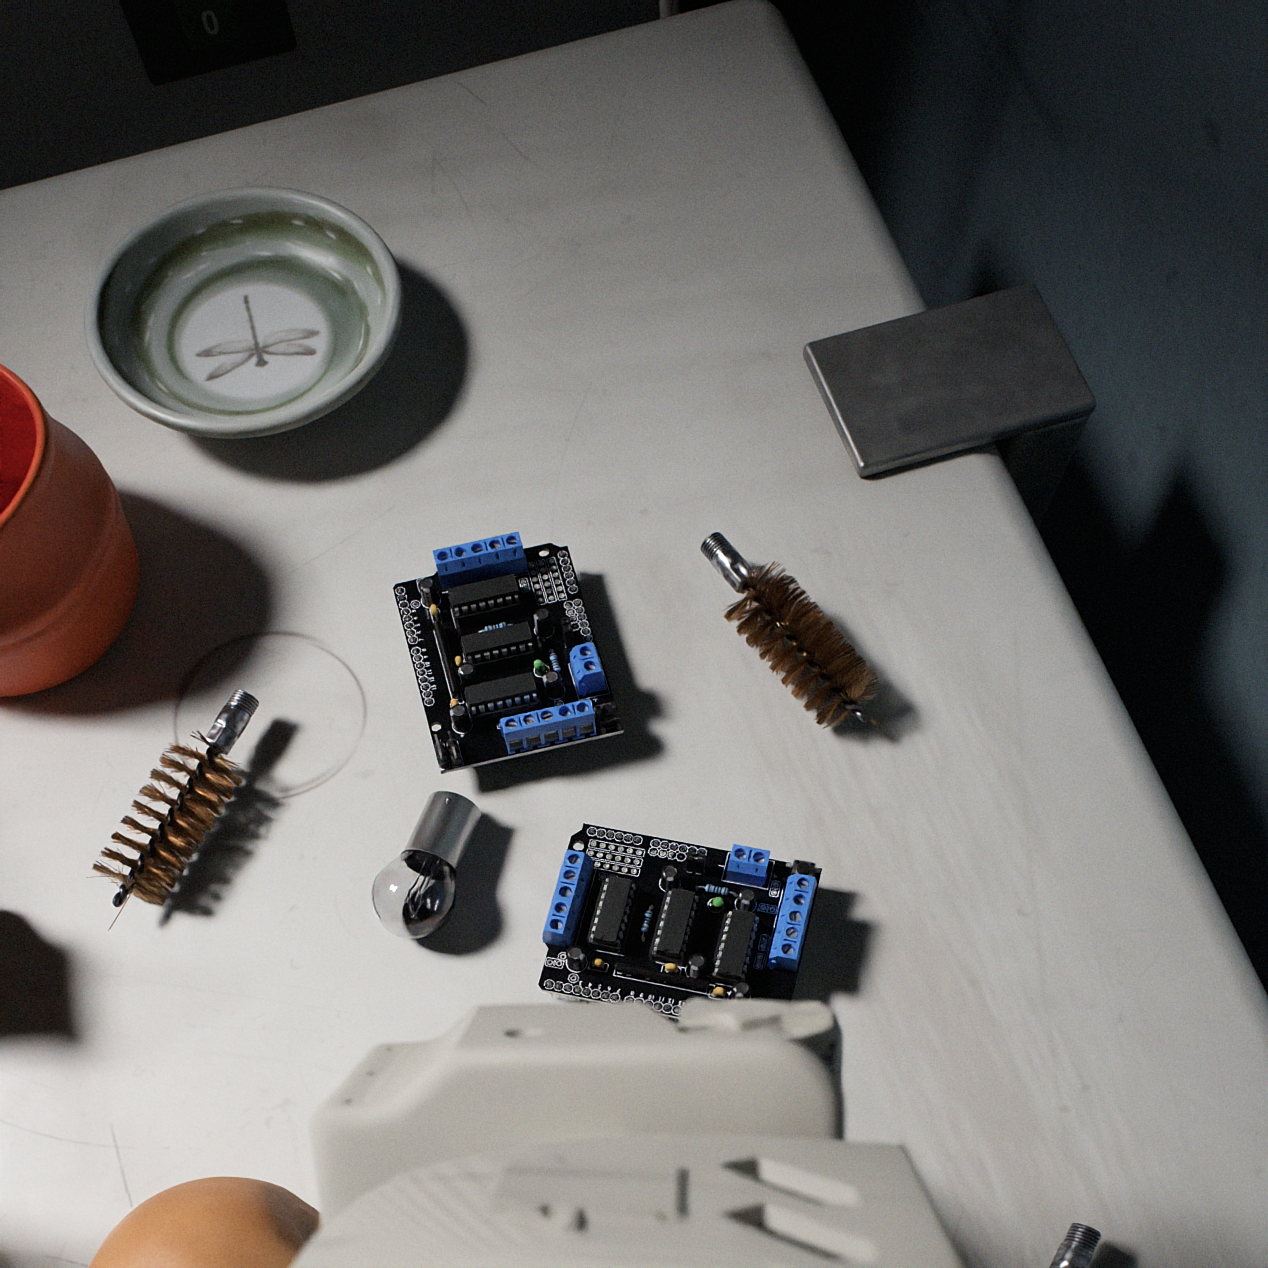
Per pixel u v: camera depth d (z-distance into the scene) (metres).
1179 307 0.455
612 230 0.427
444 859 0.356
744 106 0.438
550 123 0.439
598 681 0.367
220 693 0.389
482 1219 0.127
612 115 0.439
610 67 0.444
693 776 0.377
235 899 0.373
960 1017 0.356
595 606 0.392
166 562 0.401
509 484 0.404
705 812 0.374
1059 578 0.393
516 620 0.378
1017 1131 0.348
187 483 0.408
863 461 0.395
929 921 0.364
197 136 0.549
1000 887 0.365
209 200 0.407
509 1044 0.157
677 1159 0.142
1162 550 0.511
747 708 0.382
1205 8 0.398
